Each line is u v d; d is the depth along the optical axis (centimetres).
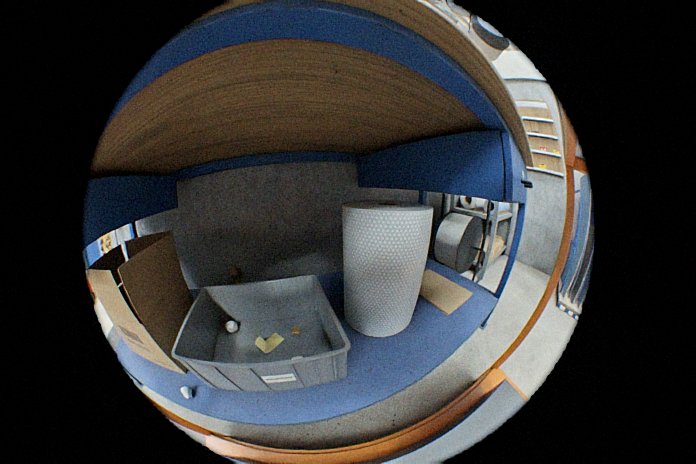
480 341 41.9
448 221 88.6
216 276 67.6
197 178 53.7
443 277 69.8
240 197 64.4
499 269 93.8
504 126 12.6
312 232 80.8
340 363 26.0
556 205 41.5
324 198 78.6
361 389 25.6
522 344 23.0
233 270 51.3
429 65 7.7
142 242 28.3
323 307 42.0
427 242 37.4
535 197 69.4
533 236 76.4
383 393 23.5
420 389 31.6
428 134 35.1
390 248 34.7
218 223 63.1
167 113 9.1
